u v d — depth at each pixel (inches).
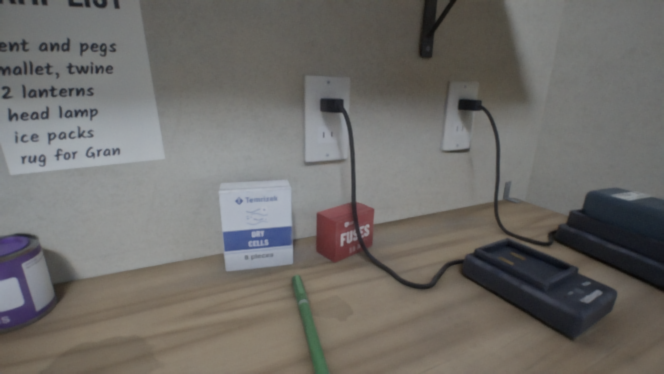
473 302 13.65
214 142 15.76
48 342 10.95
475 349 11.13
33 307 11.79
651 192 20.45
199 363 10.35
